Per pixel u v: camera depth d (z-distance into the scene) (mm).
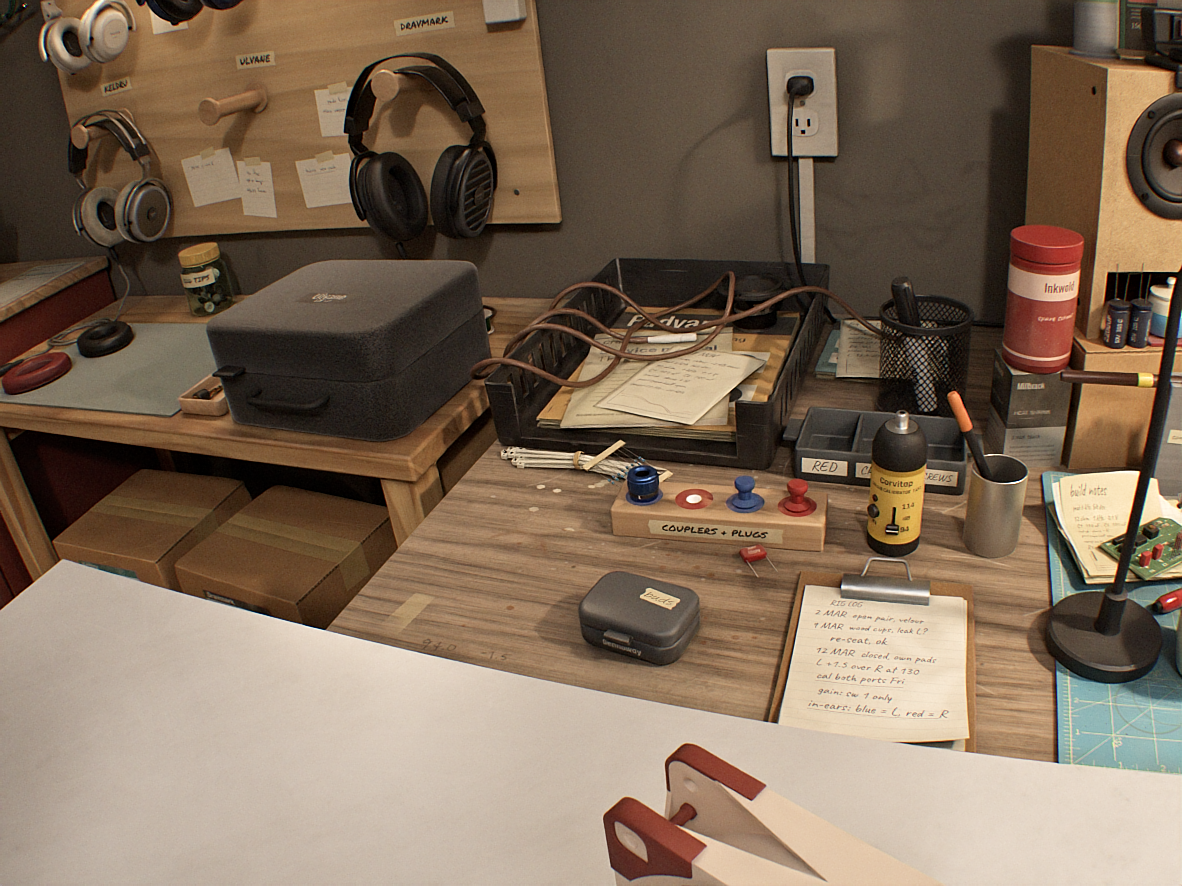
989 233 914
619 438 802
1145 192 586
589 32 964
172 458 1511
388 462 823
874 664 521
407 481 848
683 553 650
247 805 342
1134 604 513
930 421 725
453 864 312
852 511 671
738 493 651
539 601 620
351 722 382
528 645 581
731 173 990
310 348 815
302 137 1129
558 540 682
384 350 800
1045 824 291
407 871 310
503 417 801
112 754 371
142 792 350
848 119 912
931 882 159
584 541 677
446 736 370
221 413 935
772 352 901
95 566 1223
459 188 972
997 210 899
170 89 1165
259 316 865
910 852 293
